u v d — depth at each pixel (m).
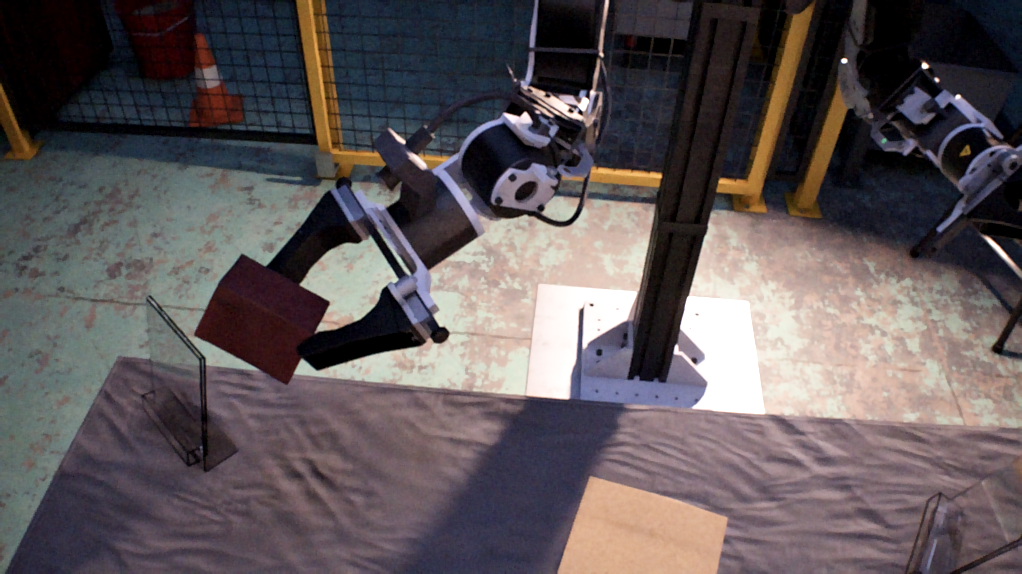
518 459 0.777
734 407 1.145
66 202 2.202
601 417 0.818
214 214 2.176
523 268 2.049
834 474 0.771
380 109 2.601
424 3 3.230
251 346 0.537
